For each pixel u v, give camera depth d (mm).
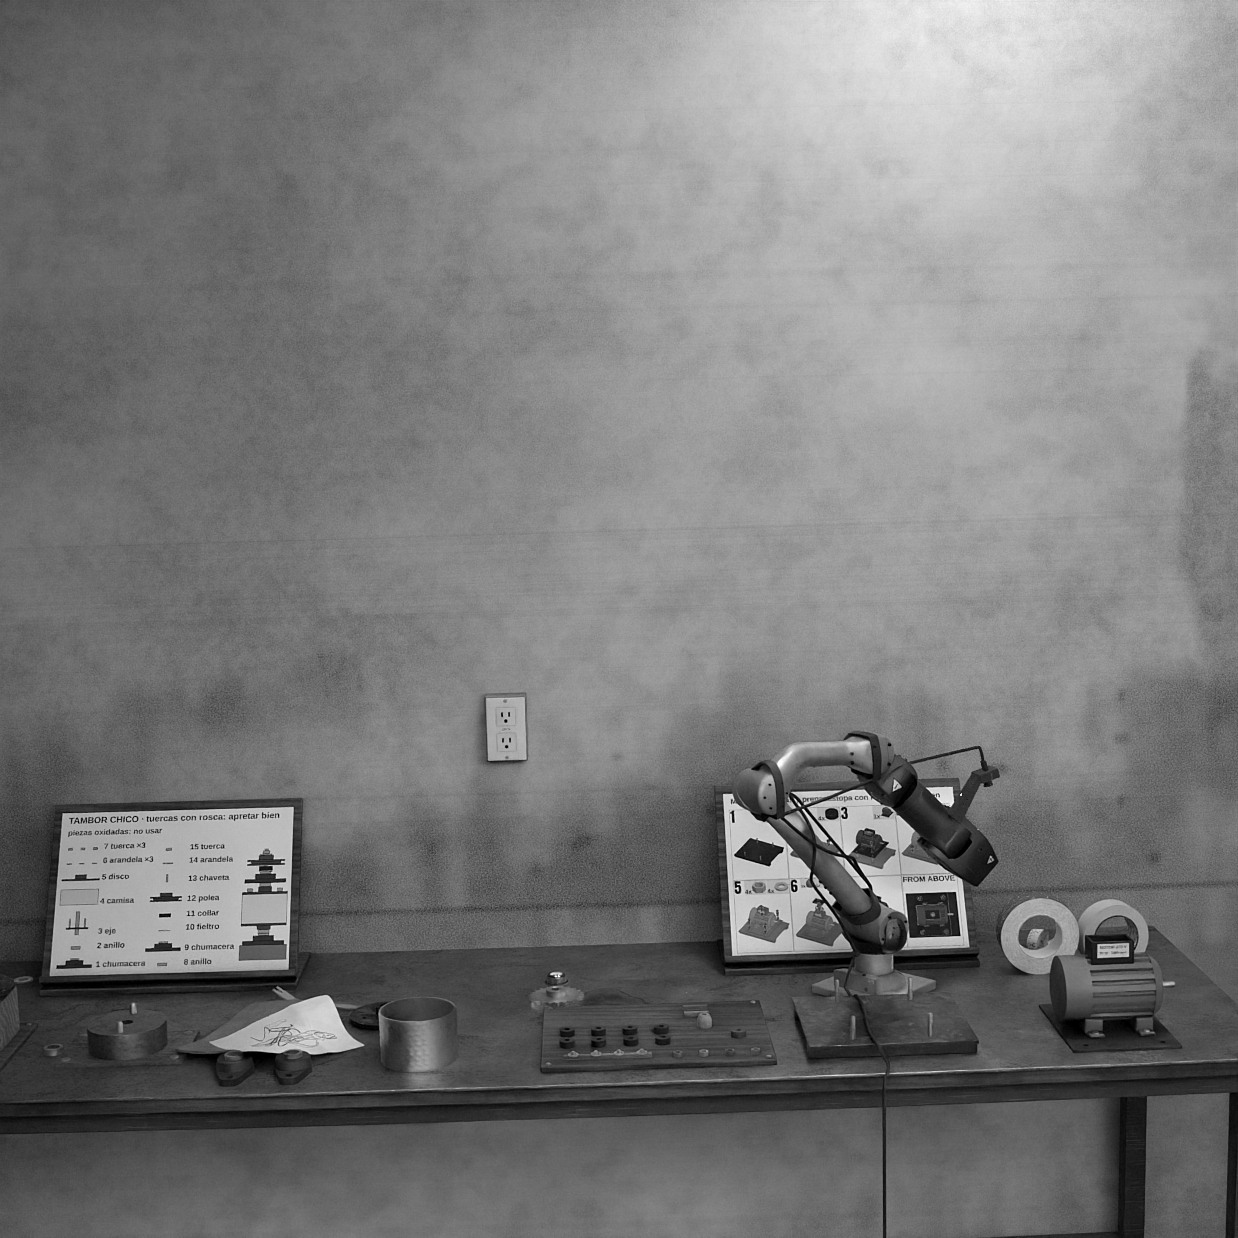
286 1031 2933
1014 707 3413
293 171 3261
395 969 3329
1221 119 3289
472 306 3298
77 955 3248
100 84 3234
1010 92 3275
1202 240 3315
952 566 3378
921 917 3288
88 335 3287
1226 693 3420
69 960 3244
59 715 3371
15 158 3246
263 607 3356
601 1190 3510
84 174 3252
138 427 3310
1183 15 3265
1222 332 3337
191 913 3279
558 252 3290
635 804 3418
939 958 3271
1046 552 3379
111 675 3364
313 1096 2757
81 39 3223
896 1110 3505
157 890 3295
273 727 3383
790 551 3367
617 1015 3028
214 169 3257
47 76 3229
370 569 3352
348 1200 3500
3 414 3301
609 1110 2802
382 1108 2793
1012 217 3302
